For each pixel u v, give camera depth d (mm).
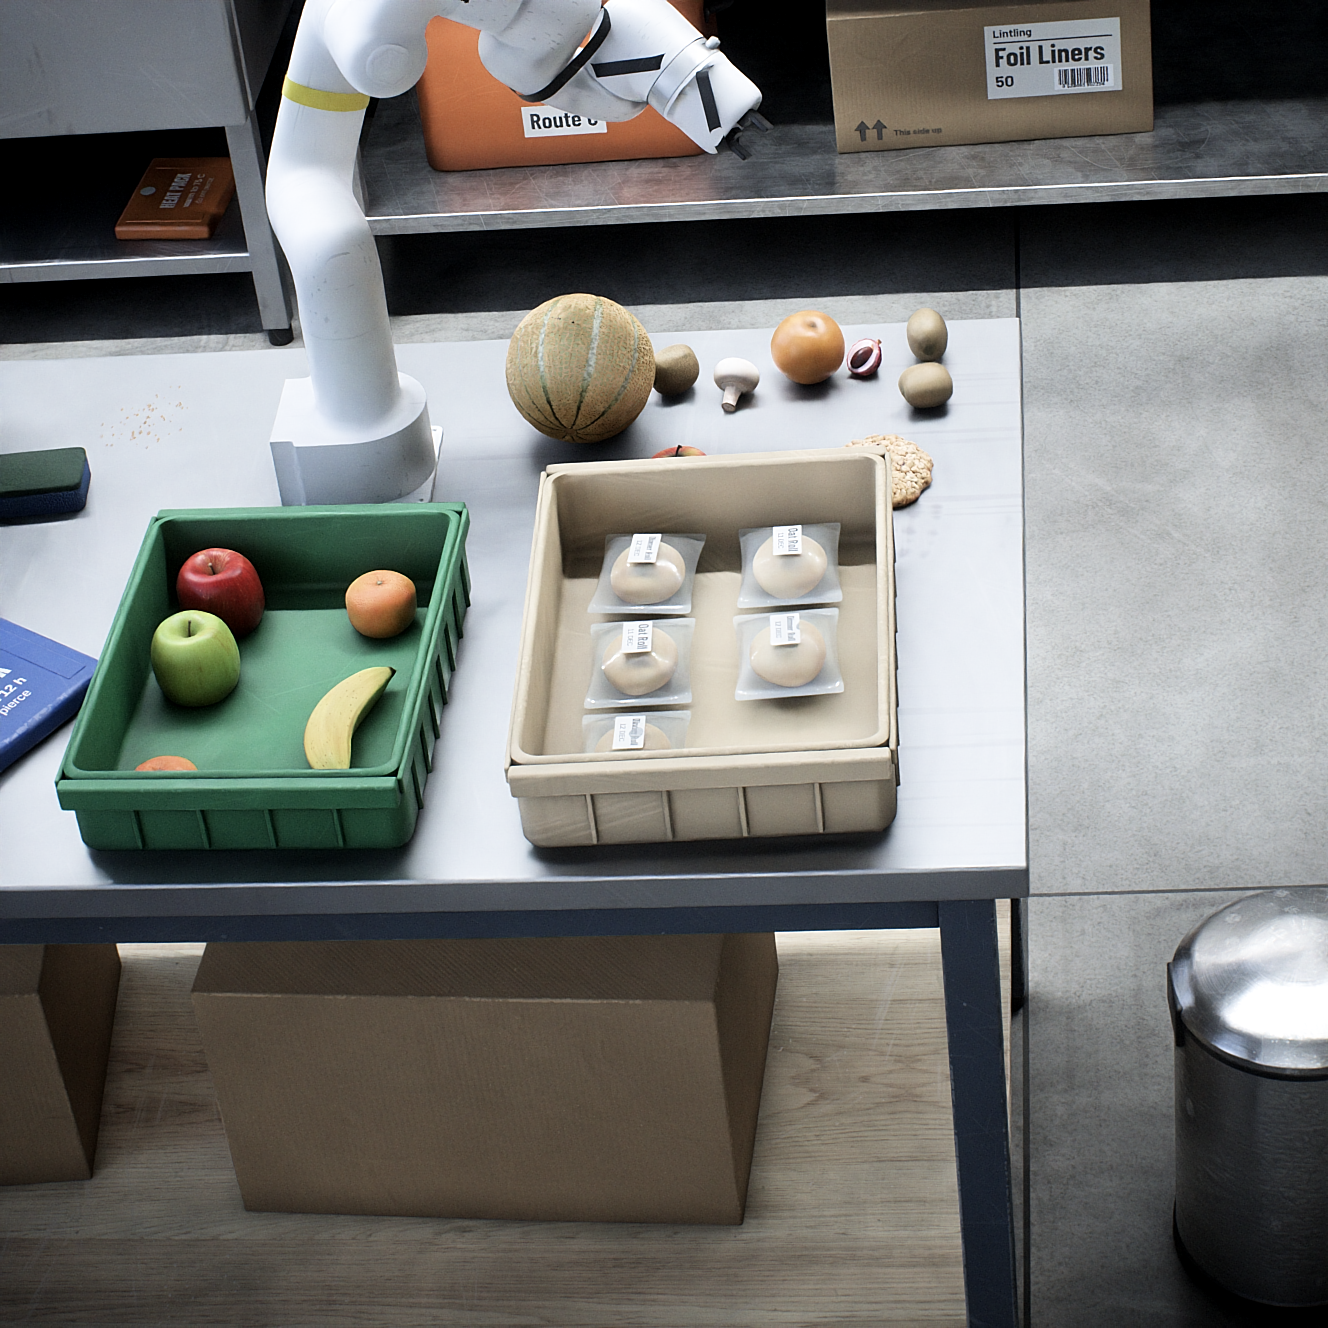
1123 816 3987
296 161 3117
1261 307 4870
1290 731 4084
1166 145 4882
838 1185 3298
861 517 3006
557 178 4978
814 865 2683
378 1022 3170
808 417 3210
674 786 2658
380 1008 3160
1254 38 5125
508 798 2789
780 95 5120
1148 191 4810
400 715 2874
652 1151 3222
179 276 5249
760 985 3413
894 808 2694
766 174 4926
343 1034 3185
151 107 4768
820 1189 3296
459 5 2950
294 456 3135
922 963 3548
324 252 3030
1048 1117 3596
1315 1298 3305
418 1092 3216
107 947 3599
